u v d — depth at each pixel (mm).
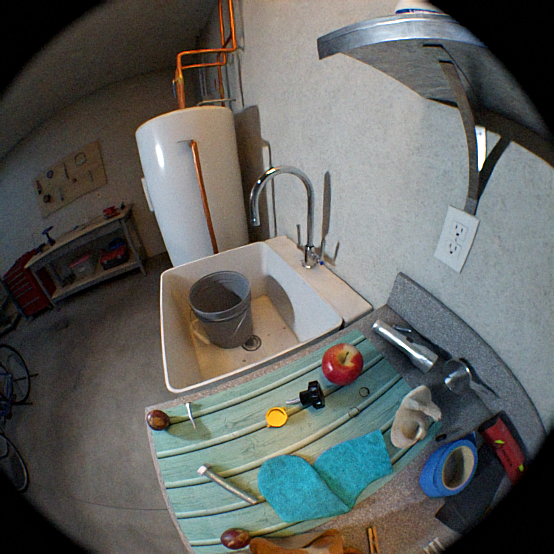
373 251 483
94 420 897
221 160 765
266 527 132
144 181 797
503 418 115
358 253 541
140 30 414
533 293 103
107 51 472
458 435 168
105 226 1809
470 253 231
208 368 755
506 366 152
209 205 837
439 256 299
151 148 637
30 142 849
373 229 458
